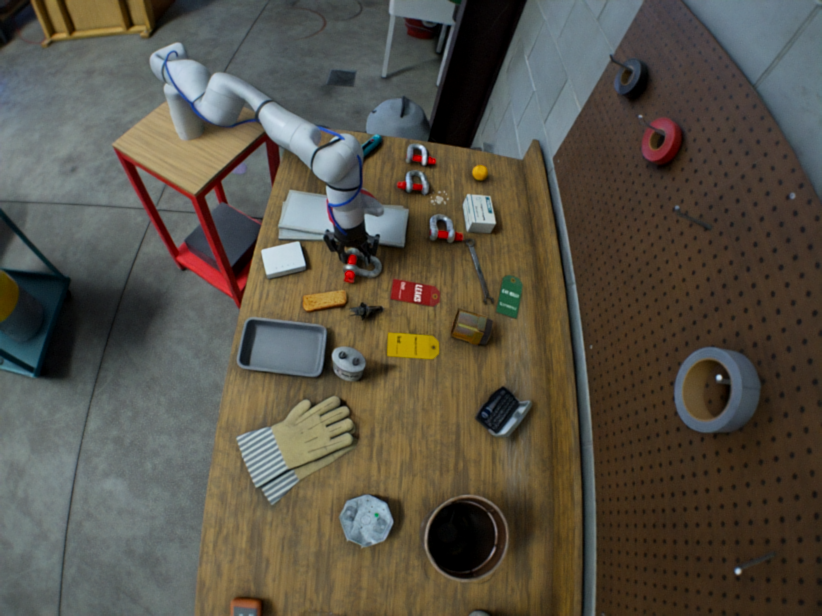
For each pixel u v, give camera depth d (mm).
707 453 498
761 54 435
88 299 1805
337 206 850
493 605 776
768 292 429
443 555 809
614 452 726
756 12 426
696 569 455
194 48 2764
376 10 3321
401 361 993
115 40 2744
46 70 2508
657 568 534
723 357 434
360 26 3149
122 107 2396
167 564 1387
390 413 936
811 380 349
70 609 1191
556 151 1133
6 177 2021
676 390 500
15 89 2380
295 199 1118
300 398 918
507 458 928
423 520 829
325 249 1093
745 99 459
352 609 737
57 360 1647
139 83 2520
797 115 388
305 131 762
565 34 1132
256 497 809
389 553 801
